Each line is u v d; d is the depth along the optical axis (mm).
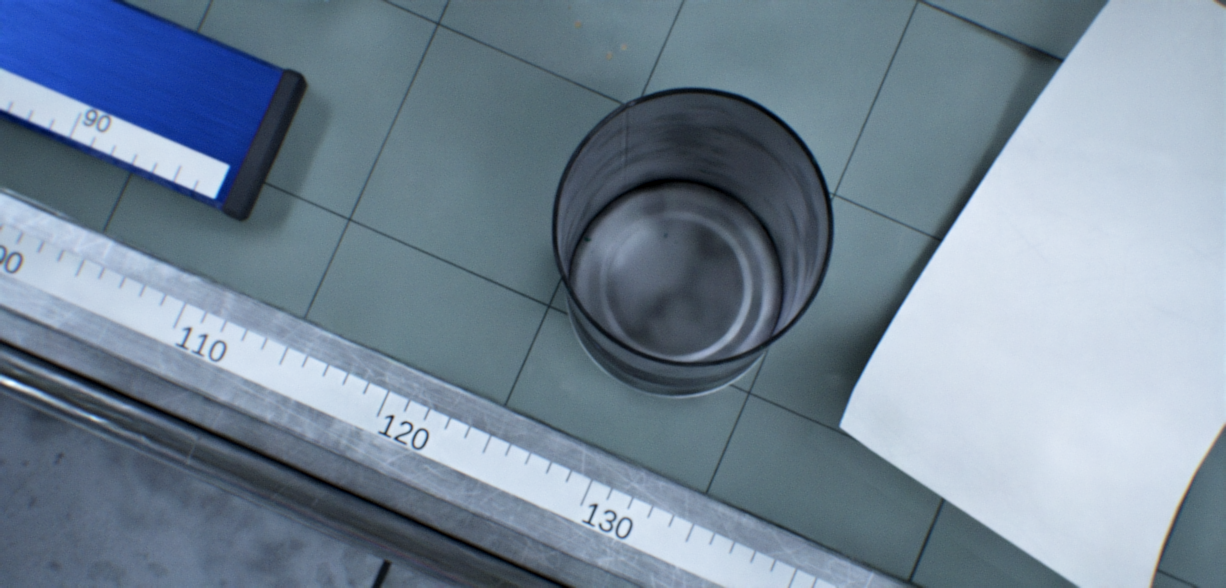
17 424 1825
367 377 935
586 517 929
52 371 1022
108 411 1018
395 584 1815
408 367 937
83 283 937
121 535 1816
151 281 938
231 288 949
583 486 931
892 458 863
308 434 932
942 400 913
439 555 1013
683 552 928
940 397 914
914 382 914
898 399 900
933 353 928
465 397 934
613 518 929
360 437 932
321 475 1039
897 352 921
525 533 929
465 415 933
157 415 1021
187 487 1821
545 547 1037
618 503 930
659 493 931
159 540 1816
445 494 930
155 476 1822
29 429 1824
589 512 930
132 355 934
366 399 933
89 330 935
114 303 936
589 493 930
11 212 940
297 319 938
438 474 931
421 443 932
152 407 1025
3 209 940
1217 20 888
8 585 1810
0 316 1044
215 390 933
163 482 1821
